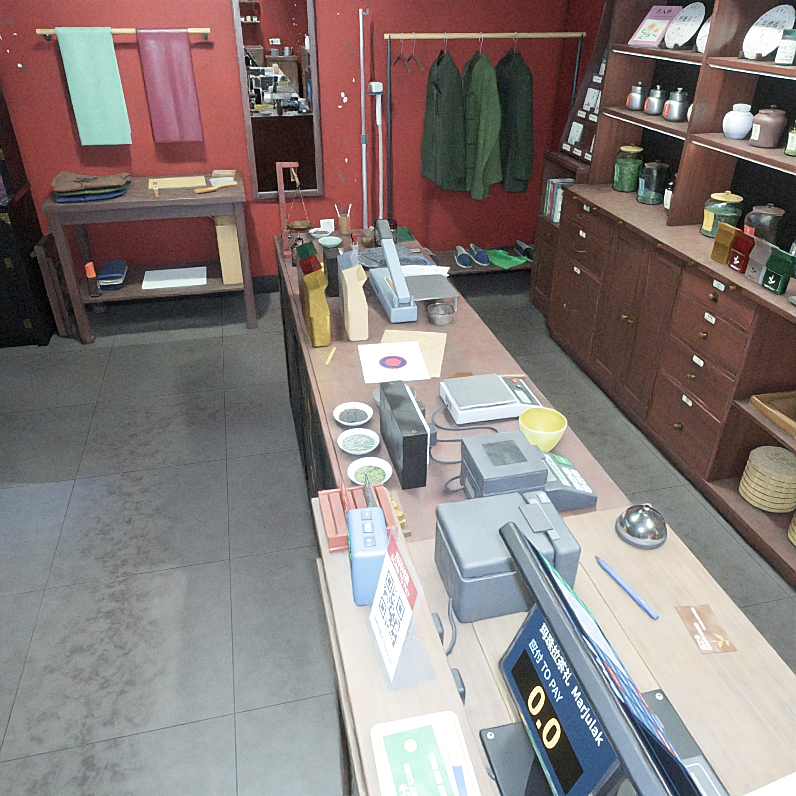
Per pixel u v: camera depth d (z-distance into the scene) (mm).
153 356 3617
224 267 3762
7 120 3494
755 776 803
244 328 3922
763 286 2233
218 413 3135
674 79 3052
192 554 2353
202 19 3526
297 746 1759
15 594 2193
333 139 3990
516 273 4711
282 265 2393
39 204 3795
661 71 3135
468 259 4192
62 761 1721
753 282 2279
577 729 591
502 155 3921
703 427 2553
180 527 2471
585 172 3434
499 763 802
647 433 2985
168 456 2845
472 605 970
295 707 1854
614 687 601
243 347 3714
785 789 790
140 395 3270
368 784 666
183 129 3676
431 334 1916
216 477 2724
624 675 720
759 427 2488
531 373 3481
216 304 4217
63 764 1714
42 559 2328
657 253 2708
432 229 4428
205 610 2141
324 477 1726
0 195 3455
